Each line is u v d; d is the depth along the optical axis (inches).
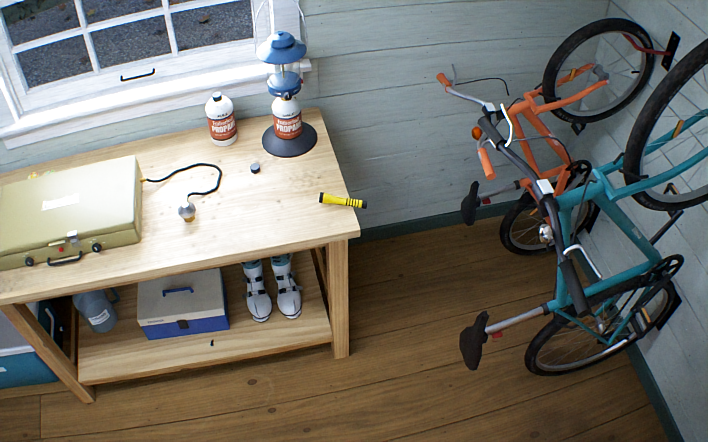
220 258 65.73
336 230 68.27
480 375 94.03
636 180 51.87
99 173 68.69
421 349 97.38
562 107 79.12
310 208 70.50
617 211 55.68
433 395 91.68
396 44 79.81
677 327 80.95
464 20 79.14
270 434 86.70
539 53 87.21
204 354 86.98
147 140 78.94
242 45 75.33
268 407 89.81
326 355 96.42
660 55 73.17
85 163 75.91
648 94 78.50
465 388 92.47
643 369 90.94
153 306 84.84
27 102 70.52
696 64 40.75
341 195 71.98
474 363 71.68
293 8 70.35
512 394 91.56
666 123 75.83
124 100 72.17
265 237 67.43
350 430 87.54
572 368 90.11
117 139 78.90
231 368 94.25
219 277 88.78
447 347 97.63
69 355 93.98
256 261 88.36
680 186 75.56
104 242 64.40
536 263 109.66
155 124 79.07
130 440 84.37
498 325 70.36
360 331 99.63
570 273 46.03
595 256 103.93
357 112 87.95
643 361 90.96
